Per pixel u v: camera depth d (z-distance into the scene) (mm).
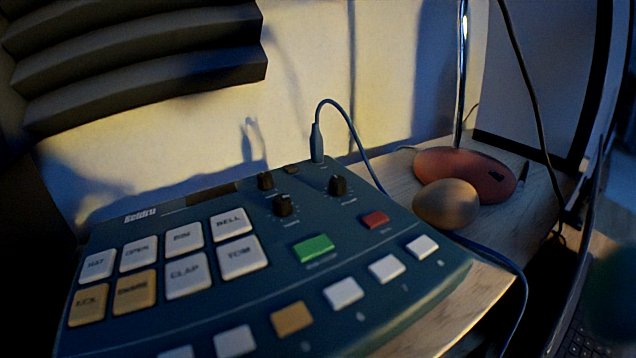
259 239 156
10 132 147
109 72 202
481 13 423
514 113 311
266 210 185
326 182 216
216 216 176
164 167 291
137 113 247
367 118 407
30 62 141
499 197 221
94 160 241
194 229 163
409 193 262
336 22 307
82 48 163
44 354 91
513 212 212
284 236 158
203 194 210
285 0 265
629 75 1819
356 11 311
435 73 435
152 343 90
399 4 334
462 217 174
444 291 117
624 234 950
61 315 126
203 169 318
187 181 314
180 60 228
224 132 310
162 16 201
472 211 172
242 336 96
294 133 358
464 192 175
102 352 80
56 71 159
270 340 96
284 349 92
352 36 328
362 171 314
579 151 237
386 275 122
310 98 344
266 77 303
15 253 97
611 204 1253
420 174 275
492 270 158
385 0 321
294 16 280
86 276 119
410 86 420
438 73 439
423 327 130
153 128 264
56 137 204
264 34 276
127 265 131
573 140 242
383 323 100
